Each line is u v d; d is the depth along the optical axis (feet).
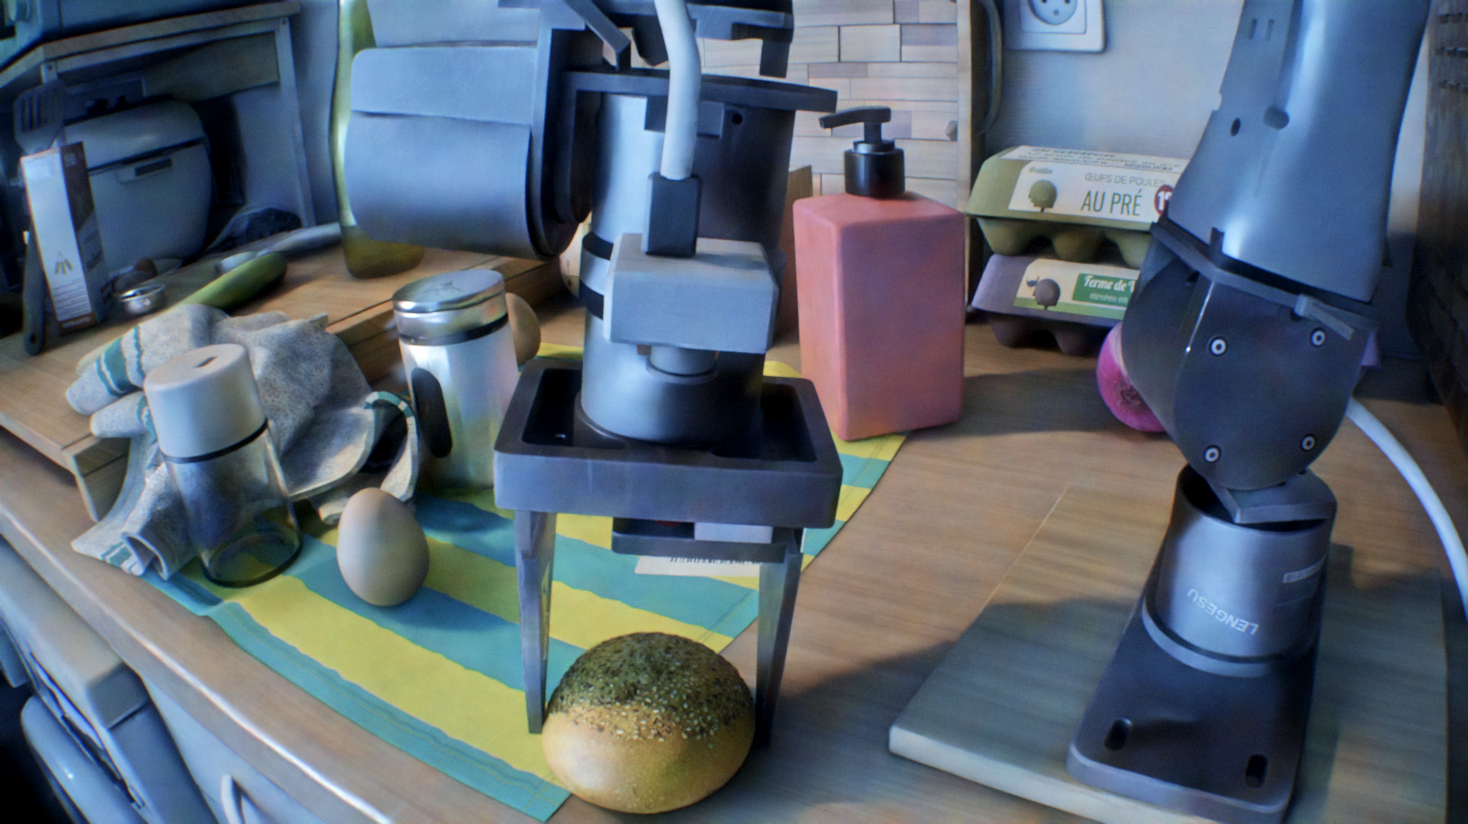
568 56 0.792
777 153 0.806
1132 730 0.867
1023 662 1.041
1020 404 1.833
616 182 0.799
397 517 1.239
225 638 1.219
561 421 1.001
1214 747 0.822
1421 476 0.846
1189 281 0.870
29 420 1.689
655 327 0.634
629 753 0.888
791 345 2.239
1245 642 0.910
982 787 0.916
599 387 0.885
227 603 1.276
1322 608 1.003
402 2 3.155
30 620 1.624
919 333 1.659
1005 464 1.599
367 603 1.303
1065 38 2.090
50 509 1.637
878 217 1.570
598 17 0.705
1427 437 1.540
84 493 1.536
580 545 1.438
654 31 0.842
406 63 0.750
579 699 0.936
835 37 2.342
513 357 1.627
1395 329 1.938
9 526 1.649
